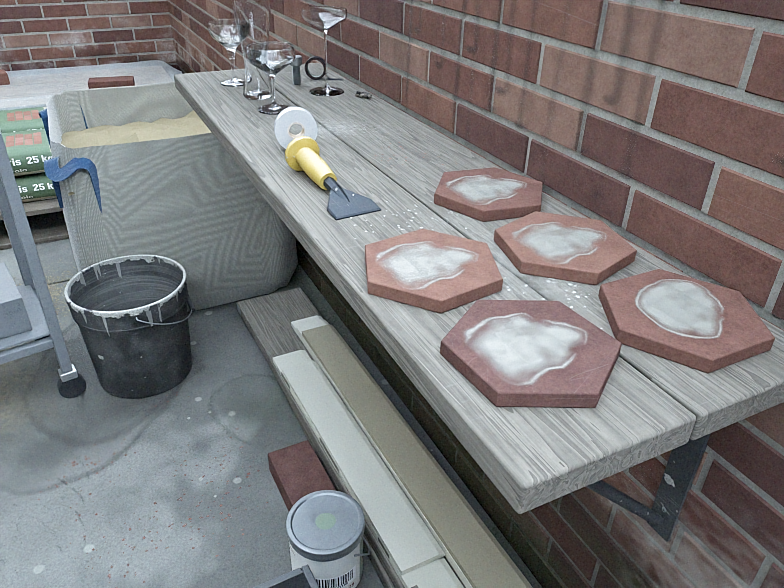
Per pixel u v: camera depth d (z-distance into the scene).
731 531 0.847
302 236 0.915
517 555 1.392
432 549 1.285
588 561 1.158
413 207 0.969
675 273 0.775
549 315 0.691
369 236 0.883
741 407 0.616
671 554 0.966
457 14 1.162
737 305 0.716
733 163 0.734
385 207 0.967
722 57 0.715
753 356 0.666
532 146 1.045
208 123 1.364
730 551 0.856
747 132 0.707
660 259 0.859
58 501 1.490
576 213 0.962
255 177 1.091
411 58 1.339
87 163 1.791
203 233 2.026
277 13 2.065
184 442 1.658
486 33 1.093
